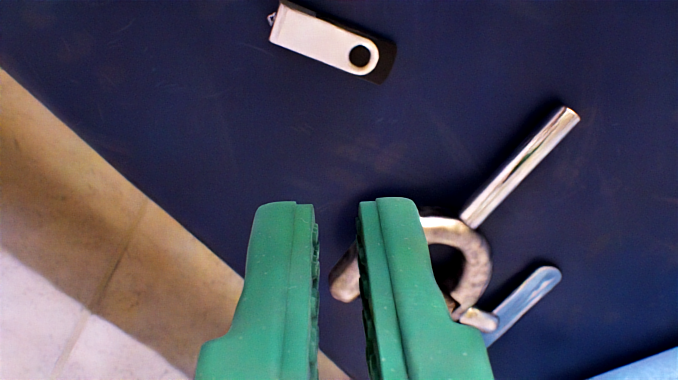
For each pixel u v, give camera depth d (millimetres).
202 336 403
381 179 261
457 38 221
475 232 259
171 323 381
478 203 253
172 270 411
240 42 218
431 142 250
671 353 341
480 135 249
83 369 300
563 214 281
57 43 216
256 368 61
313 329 72
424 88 234
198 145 246
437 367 60
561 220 283
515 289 302
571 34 224
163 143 244
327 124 242
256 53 221
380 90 233
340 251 289
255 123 240
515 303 308
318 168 256
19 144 342
